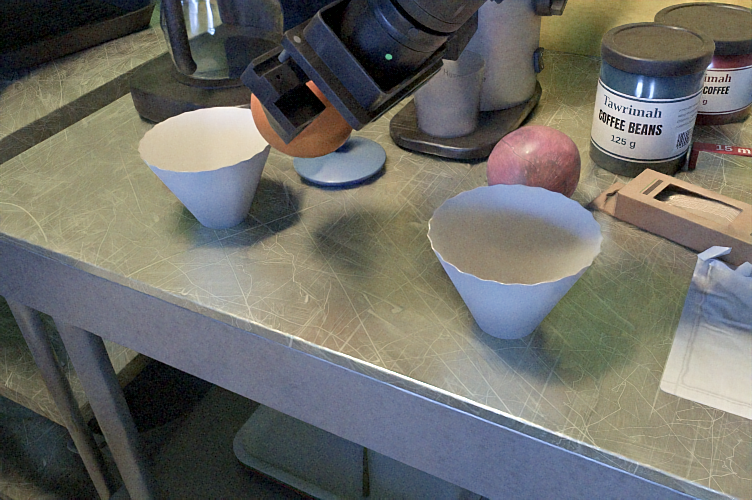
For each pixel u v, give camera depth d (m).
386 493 0.942
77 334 0.760
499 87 0.692
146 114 0.746
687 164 0.638
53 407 0.950
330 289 0.525
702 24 0.678
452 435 0.462
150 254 0.570
